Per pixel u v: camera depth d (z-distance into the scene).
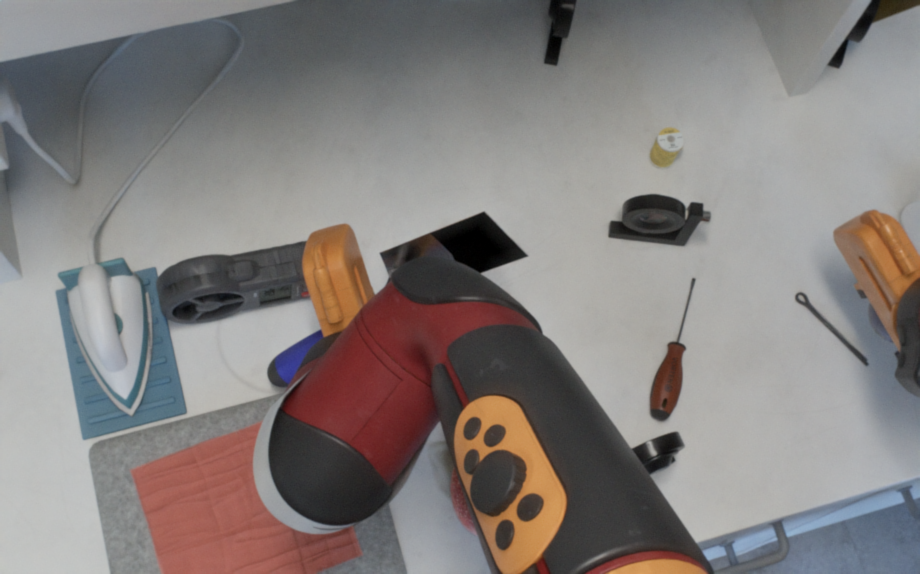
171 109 1.188
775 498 1.091
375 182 1.175
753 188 1.201
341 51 1.225
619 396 1.115
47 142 1.167
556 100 1.221
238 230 1.148
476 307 0.665
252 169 1.171
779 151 1.218
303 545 1.035
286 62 1.216
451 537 1.059
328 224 1.156
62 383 1.084
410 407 0.717
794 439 1.111
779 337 1.146
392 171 1.181
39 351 1.093
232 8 0.774
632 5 1.268
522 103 1.217
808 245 1.183
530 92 1.222
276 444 0.733
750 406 1.120
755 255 1.175
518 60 1.235
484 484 0.552
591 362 1.125
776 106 1.236
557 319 1.138
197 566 1.023
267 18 1.232
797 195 1.201
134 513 1.036
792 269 1.172
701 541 1.074
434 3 1.252
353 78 1.214
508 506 0.543
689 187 1.196
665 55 1.249
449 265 0.716
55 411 1.075
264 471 0.739
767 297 1.160
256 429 1.068
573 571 0.496
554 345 0.653
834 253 1.181
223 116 1.190
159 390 1.084
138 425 1.072
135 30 0.766
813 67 1.184
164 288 1.050
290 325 1.118
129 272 1.074
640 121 1.219
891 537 1.833
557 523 0.518
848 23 1.112
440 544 1.056
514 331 0.639
